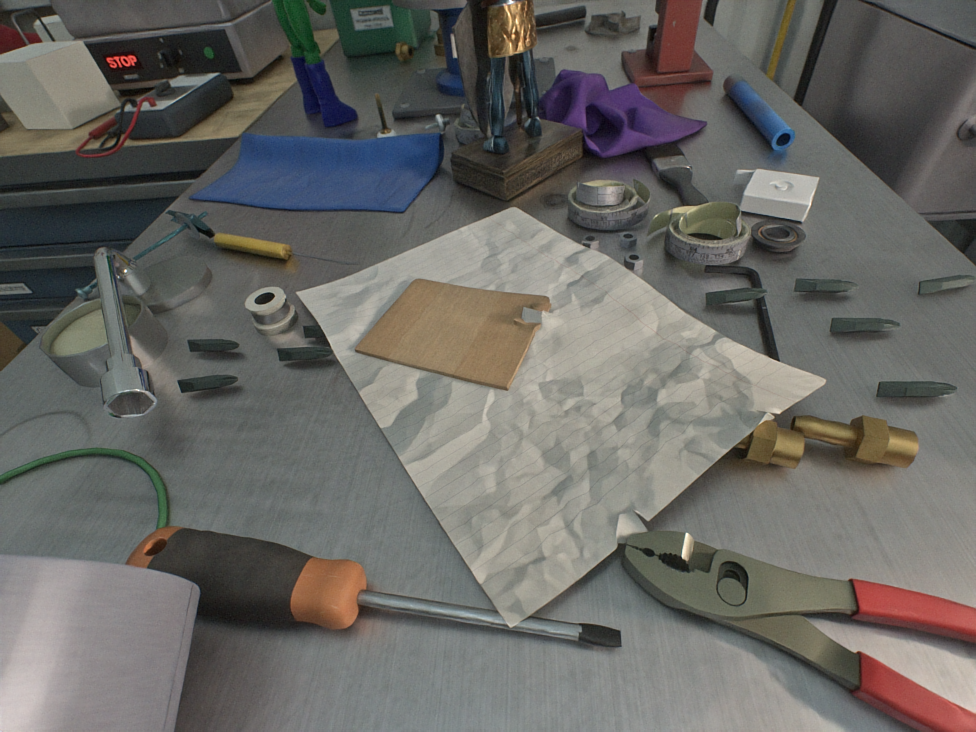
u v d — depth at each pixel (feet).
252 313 1.117
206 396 1.032
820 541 0.705
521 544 0.727
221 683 0.652
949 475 0.756
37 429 1.012
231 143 2.175
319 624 0.658
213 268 1.389
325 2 3.455
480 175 1.510
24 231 2.656
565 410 0.902
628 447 0.812
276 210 1.605
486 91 1.409
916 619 0.596
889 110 2.730
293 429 0.946
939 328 0.969
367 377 1.016
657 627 0.648
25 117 2.453
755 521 0.735
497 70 1.370
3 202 2.434
